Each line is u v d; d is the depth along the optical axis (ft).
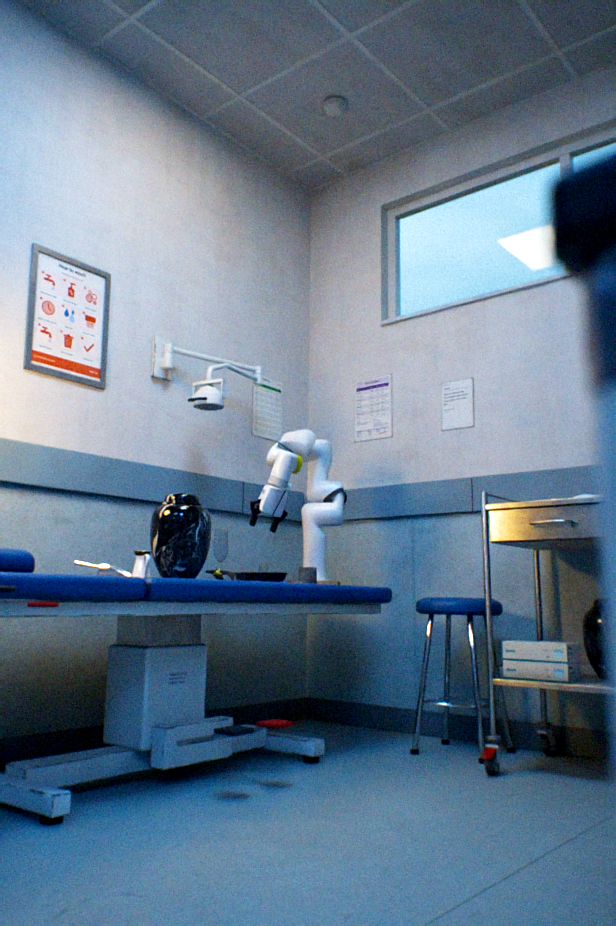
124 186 10.581
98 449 9.768
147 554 8.939
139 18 9.890
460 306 11.595
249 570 11.639
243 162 12.569
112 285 10.230
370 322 12.625
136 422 10.279
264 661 11.682
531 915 4.608
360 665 11.774
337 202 13.475
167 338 10.870
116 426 10.021
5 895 4.824
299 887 5.021
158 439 10.538
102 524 9.693
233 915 4.555
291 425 12.787
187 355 10.800
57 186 9.741
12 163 9.283
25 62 9.577
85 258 9.946
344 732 11.080
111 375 10.051
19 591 6.144
